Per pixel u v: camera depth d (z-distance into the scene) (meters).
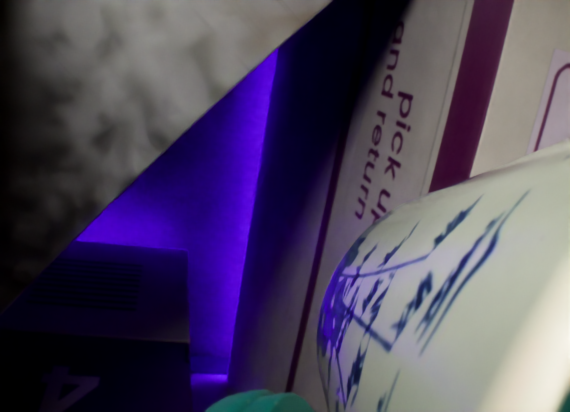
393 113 0.443
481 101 0.262
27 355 0.684
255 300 1.002
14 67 0.318
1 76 0.318
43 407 0.595
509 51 0.248
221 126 1.153
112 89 0.338
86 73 0.330
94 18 0.318
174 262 1.067
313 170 0.682
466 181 0.109
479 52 0.266
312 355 0.608
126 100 0.342
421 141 0.387
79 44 0.322
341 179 0.567
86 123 0.342
